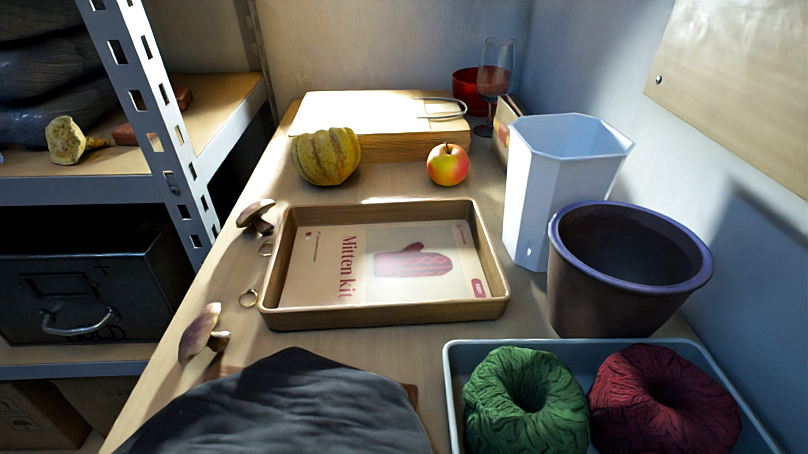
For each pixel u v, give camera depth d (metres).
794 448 0.294
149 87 0.444
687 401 0.265
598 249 0.395
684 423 0.252
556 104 0.697
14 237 0.781
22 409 0.877
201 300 0.420
